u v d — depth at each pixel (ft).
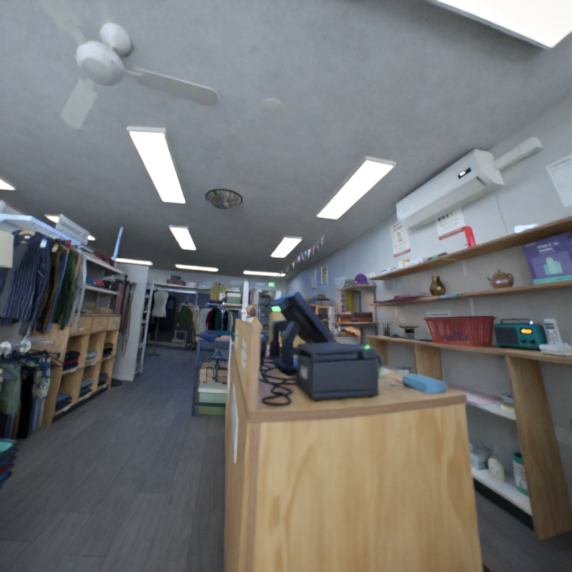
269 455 1.413
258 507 1.292
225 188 8.038
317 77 3.918
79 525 2.825
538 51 2.903
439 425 1.601
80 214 10.766
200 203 9.207
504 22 2.579
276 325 3.773
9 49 3.320
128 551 2.568
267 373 2.631
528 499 3.034
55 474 3.721
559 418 3.233
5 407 3.950
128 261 21.107
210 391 7.668
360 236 11.487
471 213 5.514
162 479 4.048
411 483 1.436
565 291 3.437
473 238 4.838
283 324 3.792
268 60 3.674
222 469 4.550
